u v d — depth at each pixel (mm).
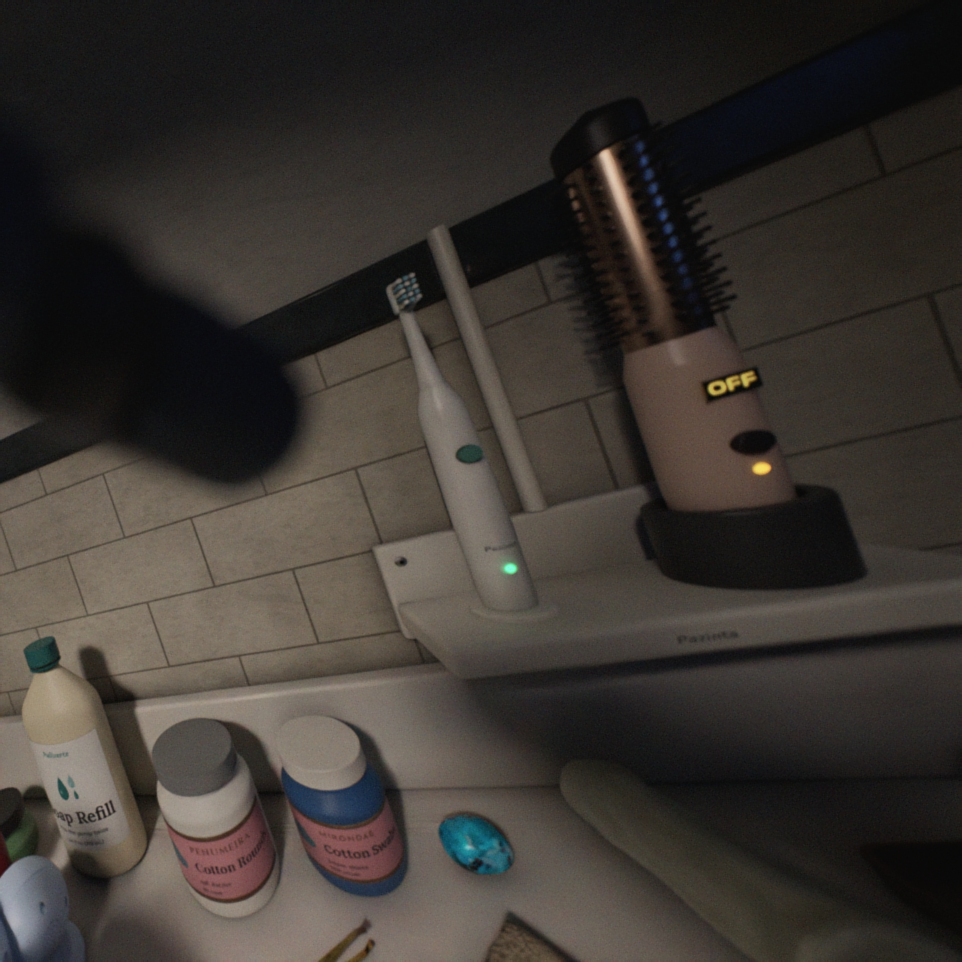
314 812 252
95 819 312
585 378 260
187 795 264
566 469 268
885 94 203
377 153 293
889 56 201
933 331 210
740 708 234
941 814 198
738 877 170
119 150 360
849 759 221
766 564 187
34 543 430
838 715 221
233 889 254
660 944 187
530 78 260
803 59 220
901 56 200
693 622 188
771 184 224
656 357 203
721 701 237
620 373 254
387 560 300
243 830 258
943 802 202
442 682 287
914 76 200
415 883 243
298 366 319
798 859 199
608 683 254
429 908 229
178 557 374
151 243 359
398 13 280
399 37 281
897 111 206
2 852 307
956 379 209
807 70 211
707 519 197
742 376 186
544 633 211
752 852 176
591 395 260
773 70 224
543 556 267
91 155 369
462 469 234
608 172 199
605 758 259
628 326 210
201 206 340
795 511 179
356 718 311
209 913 266
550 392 267
